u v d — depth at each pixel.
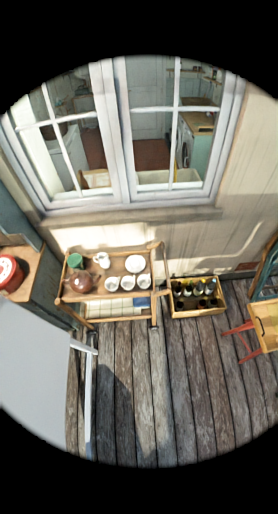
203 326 1.720
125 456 1.158
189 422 1.294
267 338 1.004
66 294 1.149
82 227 1.160
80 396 1.419
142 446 1.205
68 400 1.399
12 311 0.590
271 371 1.459
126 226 1.182
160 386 1.455
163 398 1.403
